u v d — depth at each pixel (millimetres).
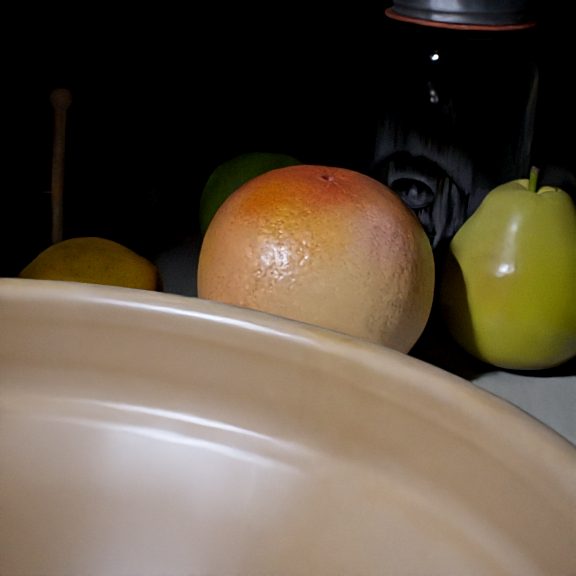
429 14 764
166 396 387
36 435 389
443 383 341
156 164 1072
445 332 761
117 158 976
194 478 380
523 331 678
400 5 778
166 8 1713
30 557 384
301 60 1715
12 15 1636
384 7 1687
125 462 385
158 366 386
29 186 962
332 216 629
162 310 383
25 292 387
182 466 381
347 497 358
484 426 328
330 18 1697
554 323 678
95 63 1742
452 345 743
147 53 1731
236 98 1332
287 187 643
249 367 376
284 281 621
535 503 311
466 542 331
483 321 683
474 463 331
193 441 382
